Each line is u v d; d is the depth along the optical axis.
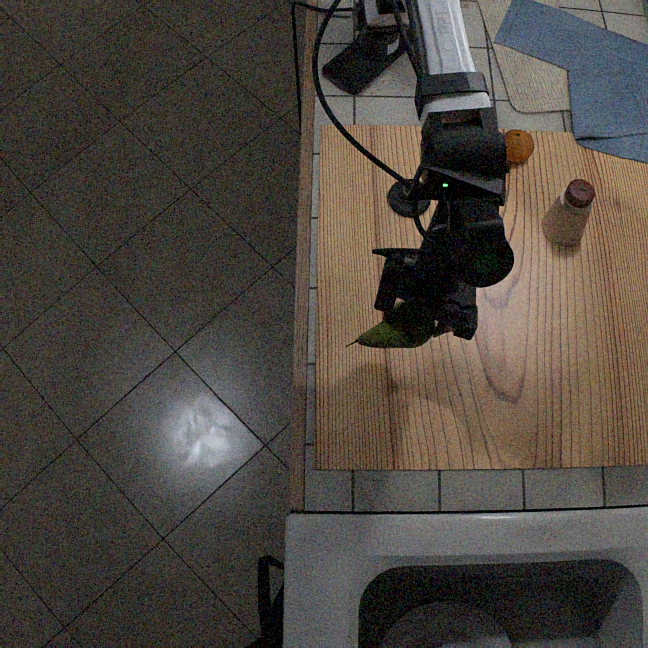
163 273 2.094
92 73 2.339
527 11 1.282
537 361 1.064
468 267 0.768
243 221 2.150
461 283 0.873
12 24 2.426
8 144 2.247
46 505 1.869
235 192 2.182
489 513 0.994
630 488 1.003
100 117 2.277
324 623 0.939
